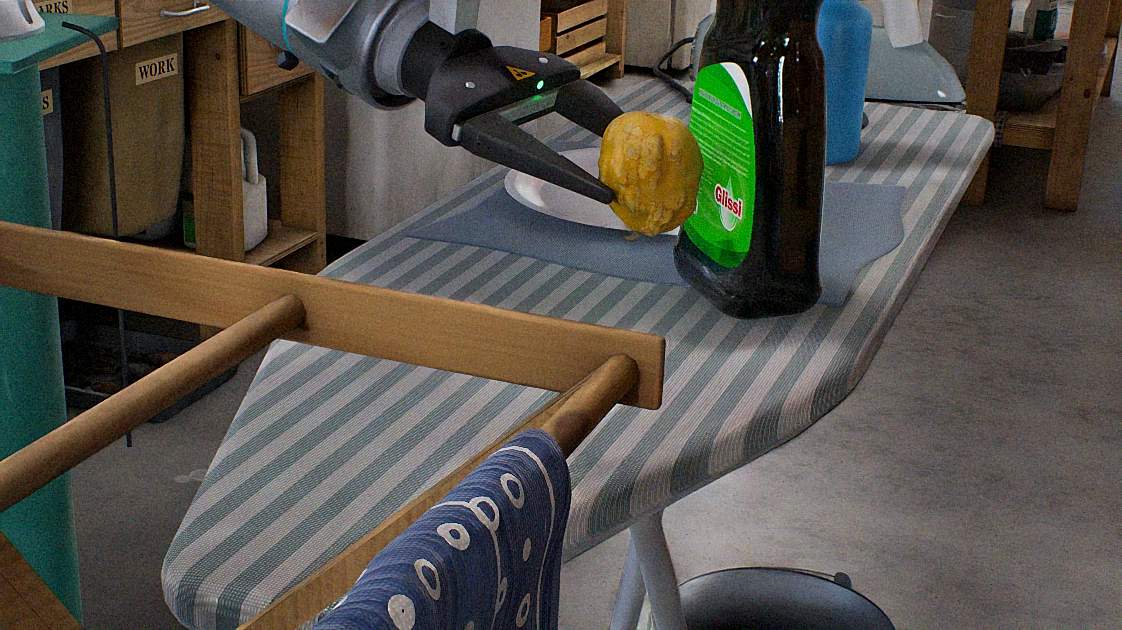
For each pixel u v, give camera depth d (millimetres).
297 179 3337
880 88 1598
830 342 937
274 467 754
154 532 2478
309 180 3327
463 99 943
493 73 978
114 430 420
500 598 372
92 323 3181
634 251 1083
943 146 1397
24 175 1466
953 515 2637
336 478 746
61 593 1626
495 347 487
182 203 3202
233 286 516
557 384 483
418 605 331
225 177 3013
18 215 1470
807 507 2644
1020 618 2336
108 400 427
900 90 1597
